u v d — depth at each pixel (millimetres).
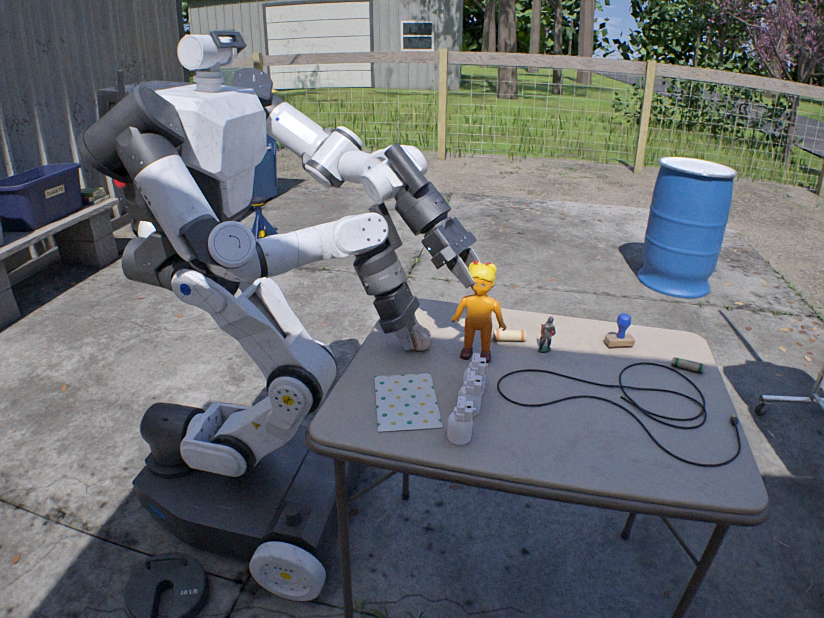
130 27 3838
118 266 3345
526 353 1058
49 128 3242
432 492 1634
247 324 1154
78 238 3265
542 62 5567
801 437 1776
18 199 2647
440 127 6097
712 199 2582
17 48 2841
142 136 783
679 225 2707
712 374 976
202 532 1325
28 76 2955
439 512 1560
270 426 1275
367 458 812
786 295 2909
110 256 3410
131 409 1992
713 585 1266
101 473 1669
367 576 1357
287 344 1185
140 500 1460
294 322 1258
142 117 768
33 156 3150
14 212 2699
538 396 929
